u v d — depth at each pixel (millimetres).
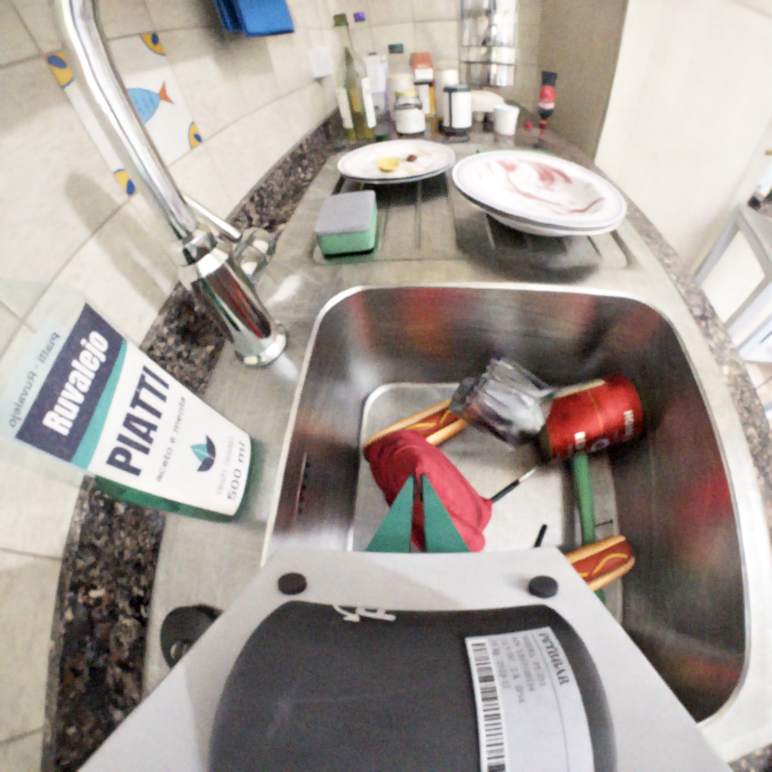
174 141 223
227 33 228
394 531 107
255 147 372
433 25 598
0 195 81
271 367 252
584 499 285
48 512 130
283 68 389
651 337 256
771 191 430
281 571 57
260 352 246
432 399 409
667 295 243
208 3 173
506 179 351
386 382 425
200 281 172
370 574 57
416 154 458
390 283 287
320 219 318
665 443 231
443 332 334
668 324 230
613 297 257
